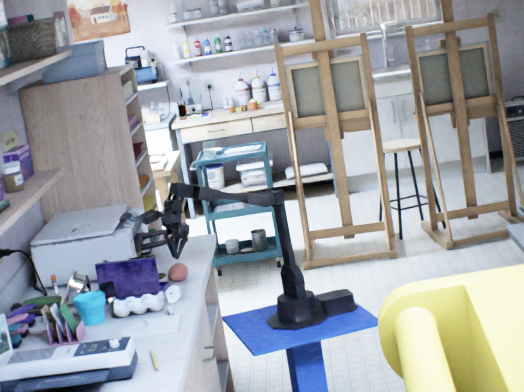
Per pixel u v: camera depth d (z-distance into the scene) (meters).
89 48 4.045
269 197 3.396
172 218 3.281
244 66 8.955
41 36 3.627
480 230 6.922
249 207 6.735
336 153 6.860
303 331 3.429
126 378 2.695
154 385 2.634
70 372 2.694
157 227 4.547
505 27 8.839
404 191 8.387
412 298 1.765
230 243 6.988
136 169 4.107
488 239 6.624
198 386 3.052
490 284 1.725
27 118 4.074
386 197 6.866
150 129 8.419
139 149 4.400
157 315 3.200
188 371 2.883
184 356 2.810
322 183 9.141
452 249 6.600
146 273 3.381
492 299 1.652
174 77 8.986
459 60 6.745
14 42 3.610
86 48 4.045
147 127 8.416
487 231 6.871
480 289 1.710
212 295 4.152
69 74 4.066
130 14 8.885
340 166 6.876
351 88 6.818
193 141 8.476
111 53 8.956
